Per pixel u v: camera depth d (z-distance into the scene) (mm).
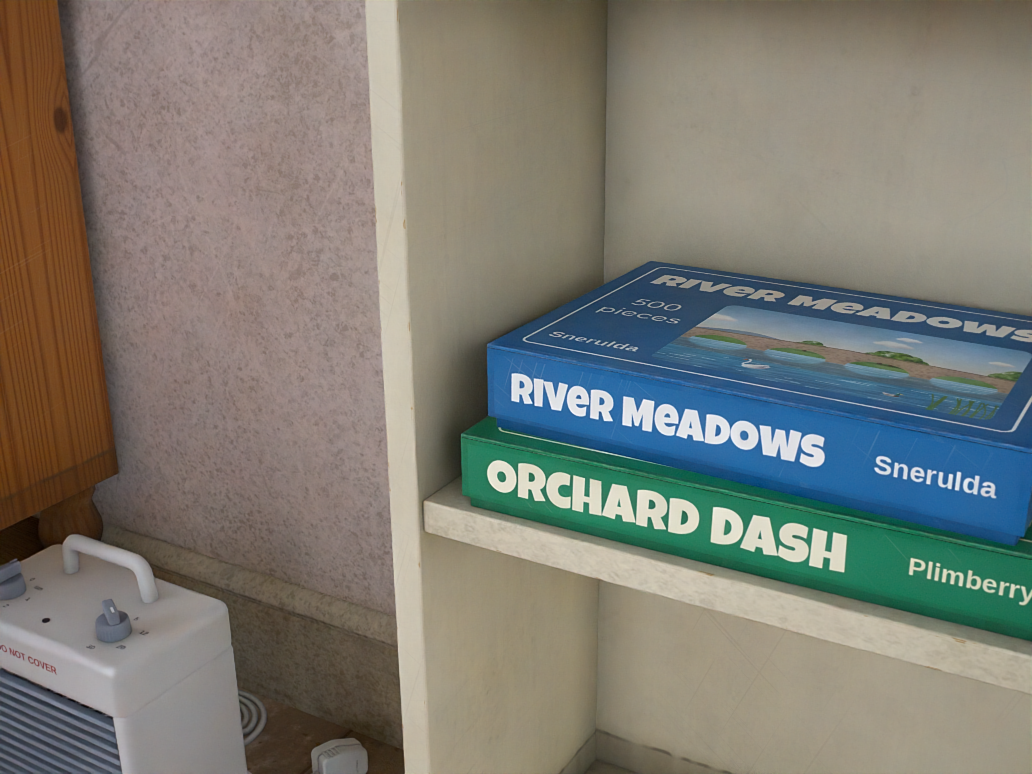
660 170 873
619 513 689
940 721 897
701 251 877
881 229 805
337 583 1232
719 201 857
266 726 1275
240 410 1224
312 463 1196
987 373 659
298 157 1084
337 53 1027
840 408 613
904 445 598
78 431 1261
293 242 1118
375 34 658
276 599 1266
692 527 668
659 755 1044
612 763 1074
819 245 831
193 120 1134
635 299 793
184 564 1328
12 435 1188
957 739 894
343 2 1008
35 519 1418
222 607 1028
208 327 1210
